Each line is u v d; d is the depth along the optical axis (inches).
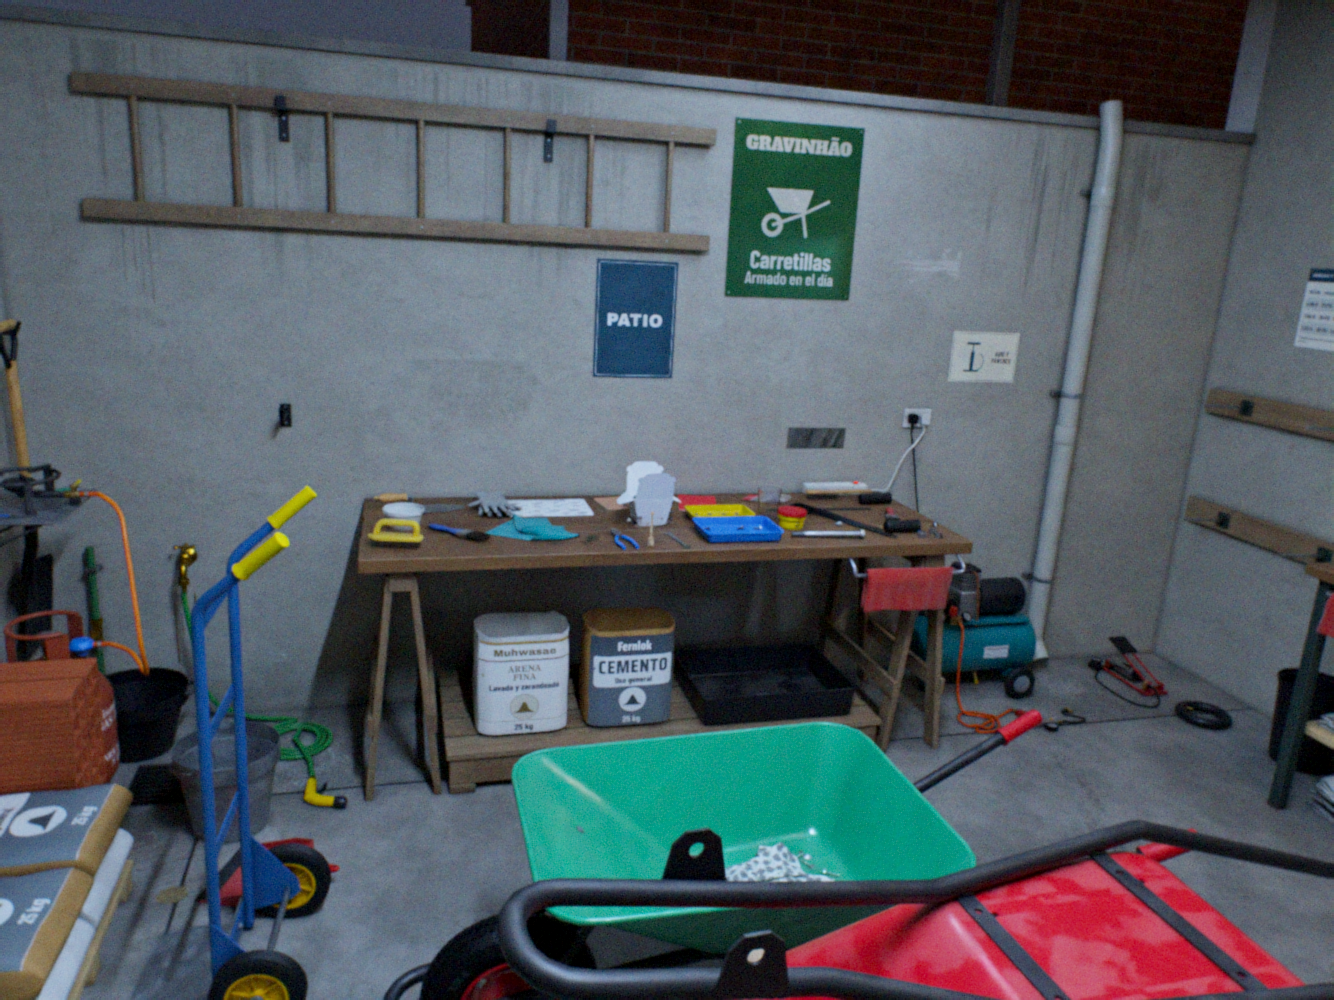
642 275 137.94
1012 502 163.78
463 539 119.67
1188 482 171.44
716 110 134.88
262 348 127.57
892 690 135.07
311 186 124.23
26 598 117.61
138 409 125.59
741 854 90.03
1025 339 156.54
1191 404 168.18
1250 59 158.02
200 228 122.19
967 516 162.18
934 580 128.36
